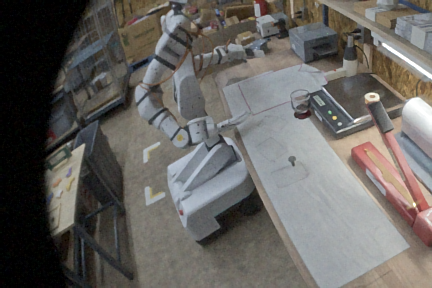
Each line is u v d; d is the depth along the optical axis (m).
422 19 0.898
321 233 0.951
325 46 1.621
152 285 1.501
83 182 1.508
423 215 0.906
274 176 1.092
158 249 1.692
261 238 1.879
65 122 2.026
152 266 1.595
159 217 1.868
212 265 1.696
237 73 1.576
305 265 0.873
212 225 1.713
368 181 1.109
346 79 1.424
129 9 3.373
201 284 1.592
